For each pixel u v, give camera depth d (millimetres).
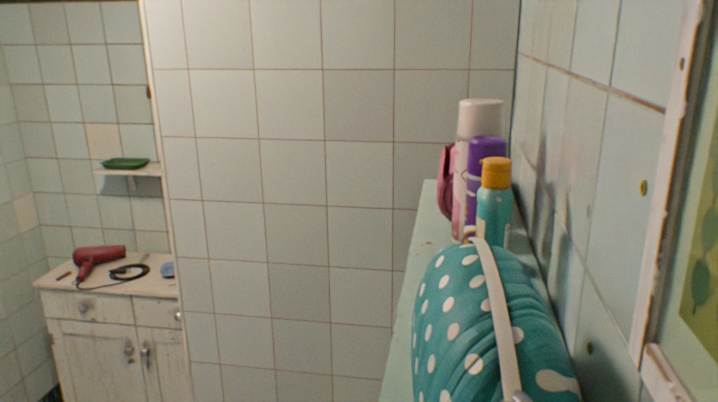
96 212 2292
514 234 791
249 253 1277
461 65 1063
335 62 1103
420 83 1087
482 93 1073
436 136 1115
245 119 1175
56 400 2511
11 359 2238
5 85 2149
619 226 378
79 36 2058
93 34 2046
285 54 1116
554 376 310
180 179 1247
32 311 2341
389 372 478
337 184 1185
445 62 1066
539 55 768
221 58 1141
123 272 2096
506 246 564
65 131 2196
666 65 308
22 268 2275
